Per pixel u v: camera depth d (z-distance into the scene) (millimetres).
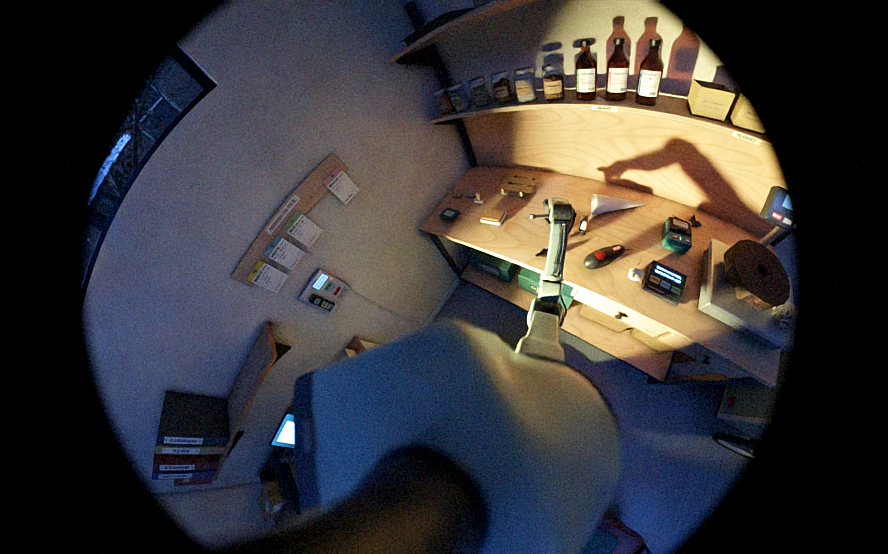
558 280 514
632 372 956
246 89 335
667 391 780
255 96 368
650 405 803
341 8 339
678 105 250
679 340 429
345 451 90
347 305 1066
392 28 501
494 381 84
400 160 913
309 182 648
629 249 578
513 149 952
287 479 818
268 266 653
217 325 563
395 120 781
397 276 1270
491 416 74
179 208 346
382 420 92
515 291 1420
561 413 77
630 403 876
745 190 259
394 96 710
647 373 790
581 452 61
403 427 86
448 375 90
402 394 95
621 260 578
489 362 92
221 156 388
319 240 800
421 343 105
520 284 1367
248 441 793
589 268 594
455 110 745
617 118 480
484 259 1421
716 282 315
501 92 562
